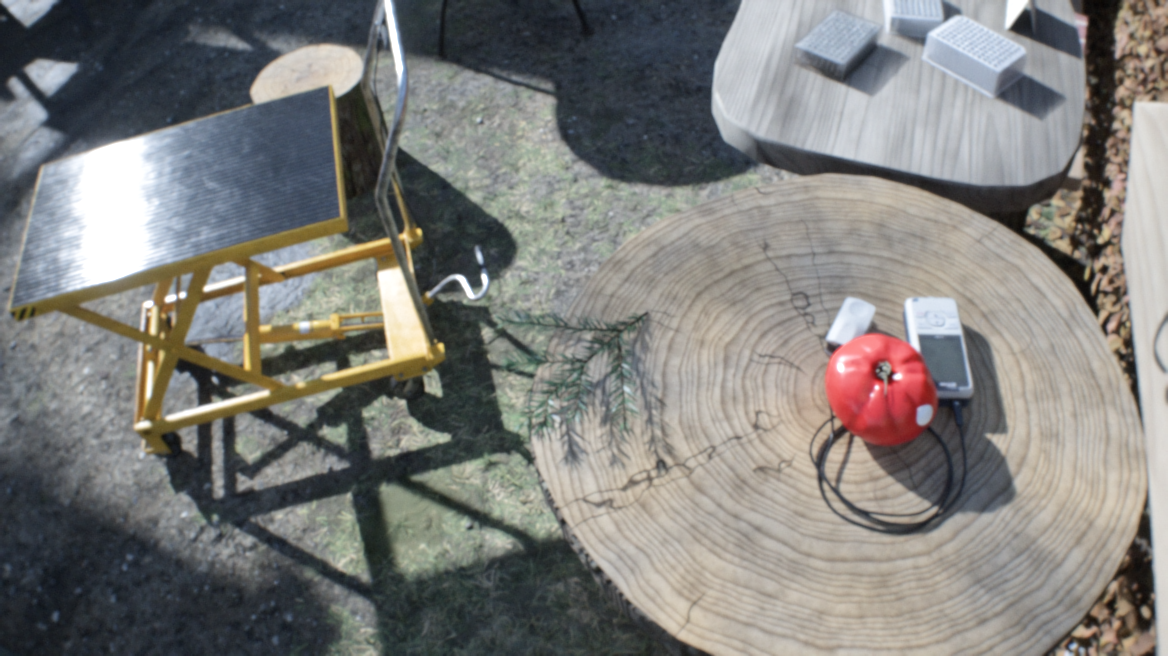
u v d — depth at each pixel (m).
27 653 1.829
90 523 2.040
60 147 3.019
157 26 3.481
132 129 3.035
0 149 3.060
